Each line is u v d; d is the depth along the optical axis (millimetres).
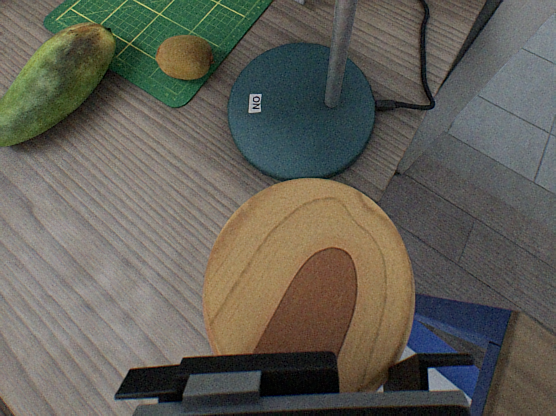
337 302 201
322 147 346
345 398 114
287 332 192
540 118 1330
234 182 347
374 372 177
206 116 382
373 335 188
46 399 269
